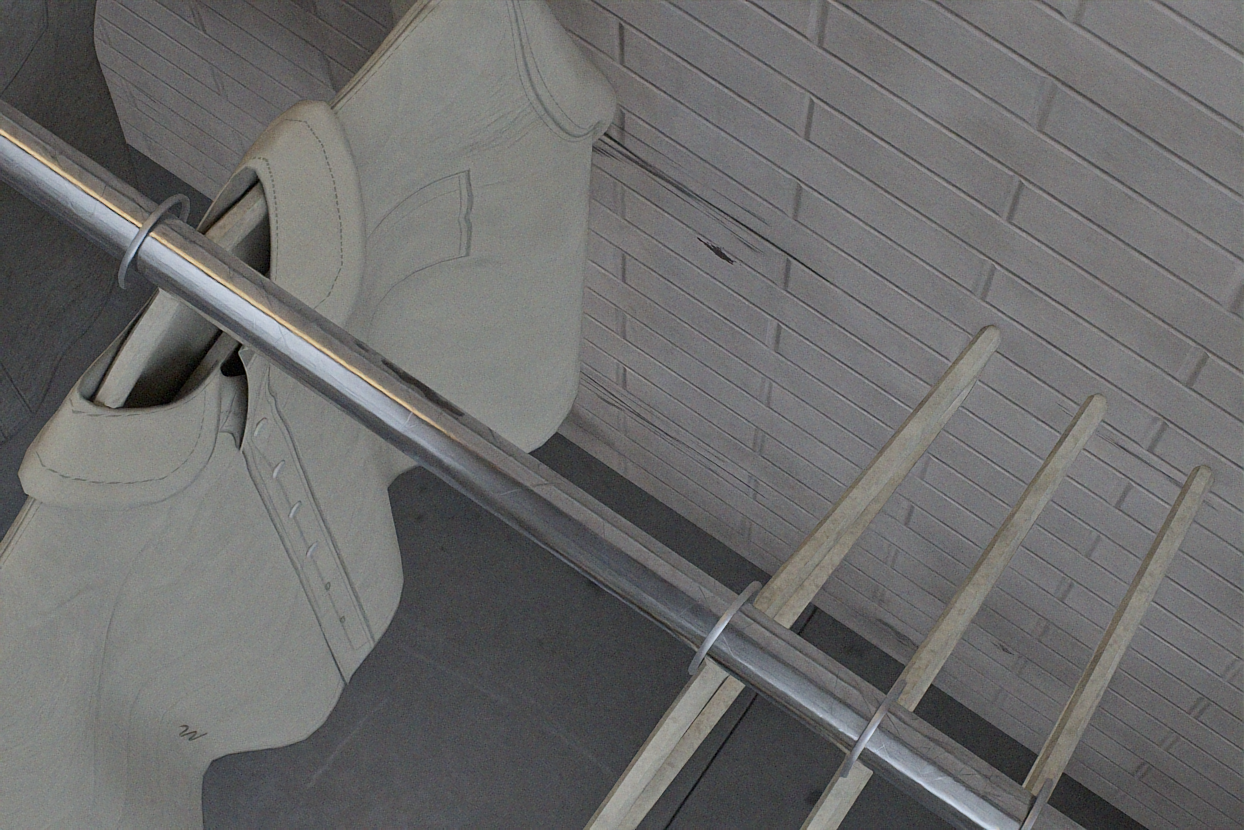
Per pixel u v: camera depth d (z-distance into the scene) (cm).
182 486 153.7
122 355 146.5
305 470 177.7
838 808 141.4
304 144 149.6
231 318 138.3
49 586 151.6
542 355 204.6
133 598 168.8
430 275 187.2
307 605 196.6
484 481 136.5
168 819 199.2
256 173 149.1
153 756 194.5
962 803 133.2
